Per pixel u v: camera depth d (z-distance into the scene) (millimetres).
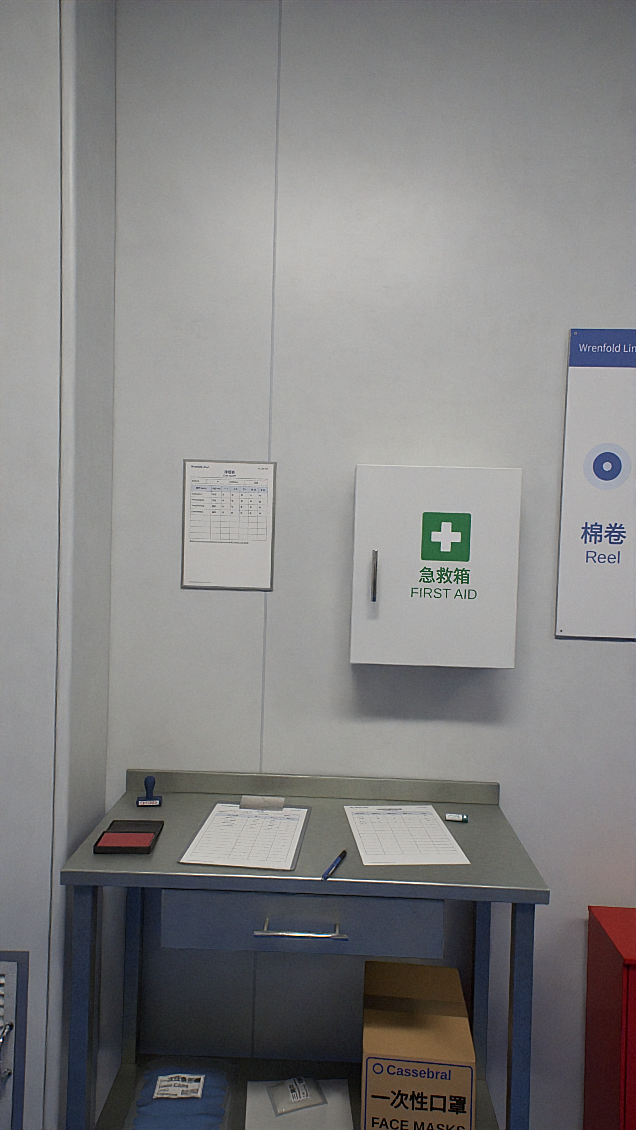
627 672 1708
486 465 1695
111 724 1740
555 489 1694
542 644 1710
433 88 1664
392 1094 1403
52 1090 1510
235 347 1697
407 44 1662
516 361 1684
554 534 1698
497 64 1659
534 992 1744
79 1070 1359
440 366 1689
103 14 1584
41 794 1485
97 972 1733
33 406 1453
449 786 1710
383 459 1700
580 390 1671
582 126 1660
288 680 1727
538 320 1679
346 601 1716
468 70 1661
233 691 1731
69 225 1438
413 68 1663
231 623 1724
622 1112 1508
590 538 1685
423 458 1698
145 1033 1769
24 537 1464
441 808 1674
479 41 1658
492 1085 1755
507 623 1554
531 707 1716
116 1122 1551
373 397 1695
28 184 1436
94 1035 1732
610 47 1652
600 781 1720
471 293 1680
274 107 1674
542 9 1652
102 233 1598
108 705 1739
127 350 1703
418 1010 1530
